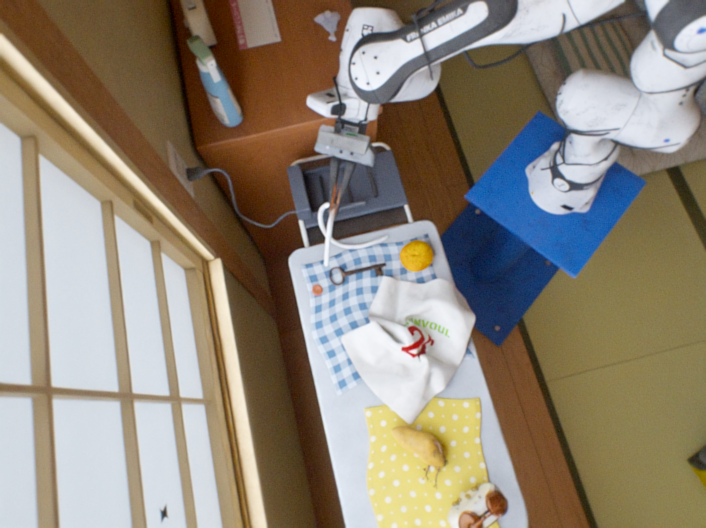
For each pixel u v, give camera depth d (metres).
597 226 1.193
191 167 1.057
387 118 2.128
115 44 0.744
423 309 1.005
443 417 0.988
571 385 1.776
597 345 1.818
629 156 1.970
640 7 2.131
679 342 1.817
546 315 1.855
